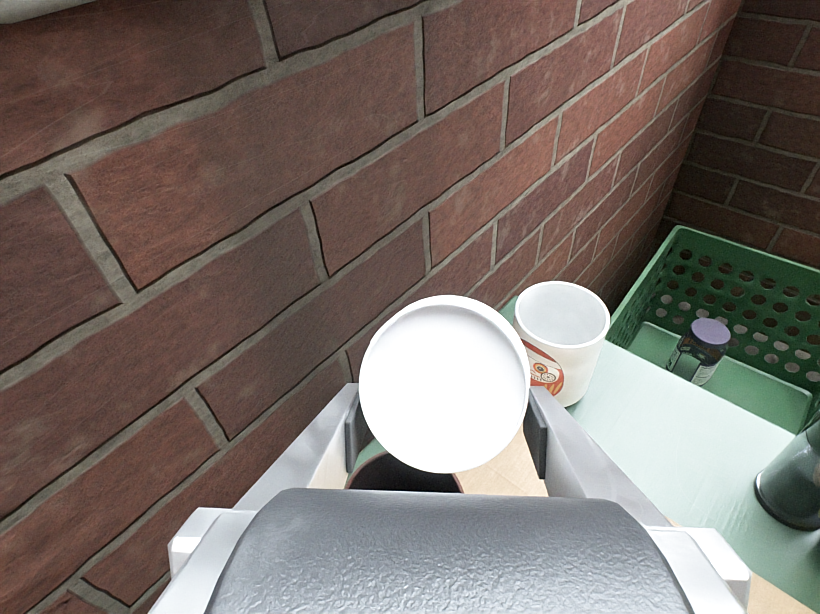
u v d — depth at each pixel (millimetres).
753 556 362
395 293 436
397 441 164
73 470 266
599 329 424
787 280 985
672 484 403
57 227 209
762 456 414
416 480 377
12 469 240
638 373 480
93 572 310
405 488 388
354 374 443
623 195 863
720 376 1136
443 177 413
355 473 342
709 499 393
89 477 276
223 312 297
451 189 430
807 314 1118
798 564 356
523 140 492
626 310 955
